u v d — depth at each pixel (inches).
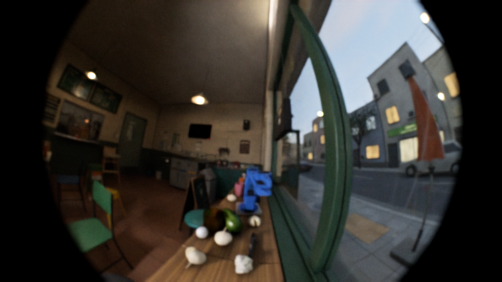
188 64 74.46
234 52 65.69
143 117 116.86
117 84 68.18
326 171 8.59
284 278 4.90
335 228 5.80
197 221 25.67
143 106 114.75
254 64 76.66
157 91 111.01
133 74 71.57
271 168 47.19
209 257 7.11
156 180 107.77
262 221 16.61
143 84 91.91
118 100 73.42
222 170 106.78
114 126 71.96
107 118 61.95
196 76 90.71
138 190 65.51
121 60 49.21
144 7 21.25
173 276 3.26
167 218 47.12
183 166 107.10
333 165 7.70
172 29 41.59
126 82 80.12
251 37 53.51
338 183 6.83
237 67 80.71
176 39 49.50
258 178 11.01
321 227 6.91
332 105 8.46
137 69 66.77
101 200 11.36
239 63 76.28
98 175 29.91
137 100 102.86
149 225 33.80
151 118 132.43
